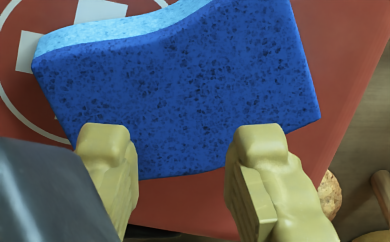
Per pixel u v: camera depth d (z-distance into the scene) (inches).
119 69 9.52
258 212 6.92
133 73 9.57
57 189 2.31
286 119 10.18
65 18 10.18
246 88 9.82
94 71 9.51
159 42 9.32
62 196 2.32
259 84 9.80
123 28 9.76
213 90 9.81
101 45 9.38
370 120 15.42
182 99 9.87
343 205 16.84
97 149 7.51
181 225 12.80
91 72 9.52
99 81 9.61
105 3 10.08
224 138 10.31
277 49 9.48
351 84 11.16
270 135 7.67
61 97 9.72
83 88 9.66
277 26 9.27
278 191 7.24
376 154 15.99
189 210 12.58
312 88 9.91
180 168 10.60
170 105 9.91
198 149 10.40
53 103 9.78
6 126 11.26
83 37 9.66
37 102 11.03
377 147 15.87
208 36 9.31
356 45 10.73
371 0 10.27
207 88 9.78
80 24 10.10
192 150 10.41
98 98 9.77
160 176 10.68
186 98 9.86
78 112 9.89
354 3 10.29
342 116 11.55
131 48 9.35
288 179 7.50
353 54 10.82
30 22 10.18
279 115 10.13
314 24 10.48
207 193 12.36
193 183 12.20
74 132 10.09
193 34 9.28
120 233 7.58
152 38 9.33
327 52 10.78
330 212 16.60
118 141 7.61
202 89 9.79
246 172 7.53
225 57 9.51
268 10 9.13
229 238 13.14
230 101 9.94
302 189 7.34
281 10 9.14
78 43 9.51
